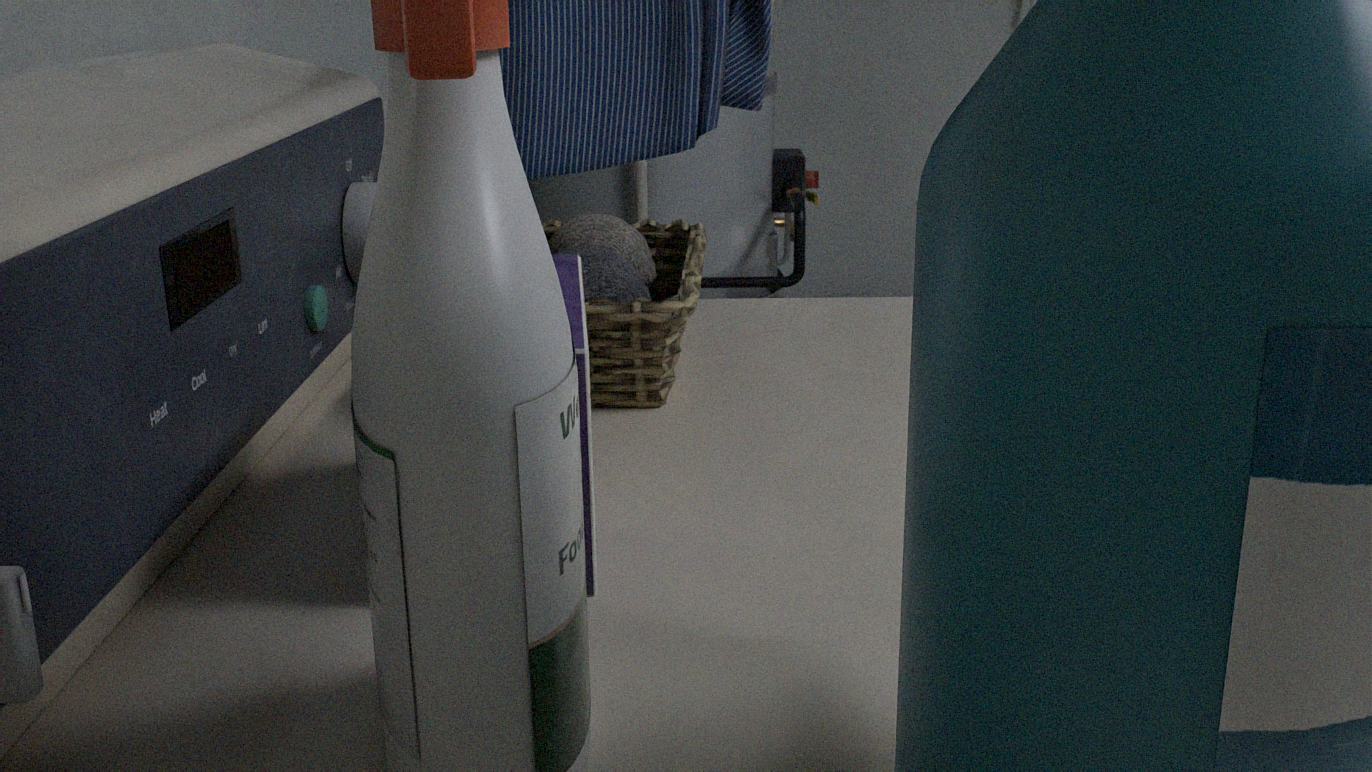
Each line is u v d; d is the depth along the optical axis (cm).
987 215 24.8
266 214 60.2
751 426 63.3
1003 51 26.9
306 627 45.0
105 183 45.9
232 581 48.4
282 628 44.9
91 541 42.8
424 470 30.0
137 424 46.3
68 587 41.2
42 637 39.6
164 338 48.7
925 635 29.0
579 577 33.9
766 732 38.4
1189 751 24.8
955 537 27.2
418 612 31.4
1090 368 23.6
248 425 57.6
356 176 76.0
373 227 31.8
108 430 44.0
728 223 253.9
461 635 31.2
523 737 32.5
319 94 72.9
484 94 31.5
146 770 37.2
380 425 30.5
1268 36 22.6
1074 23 24.7
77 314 41.9
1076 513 24.5
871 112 303.8
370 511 32.0
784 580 47.7
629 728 38.8
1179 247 22.3
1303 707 24.2
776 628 44.3
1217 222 22.0
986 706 27.2
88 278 42.7
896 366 72.2
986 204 24.8
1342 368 22.3
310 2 145.5
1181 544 23.7
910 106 303.2
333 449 61.3
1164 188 22.4
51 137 49.3
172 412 49.4
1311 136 21.9
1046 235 23.7
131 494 45.8
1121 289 23.0
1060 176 23.5
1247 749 24.6
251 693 41.0
